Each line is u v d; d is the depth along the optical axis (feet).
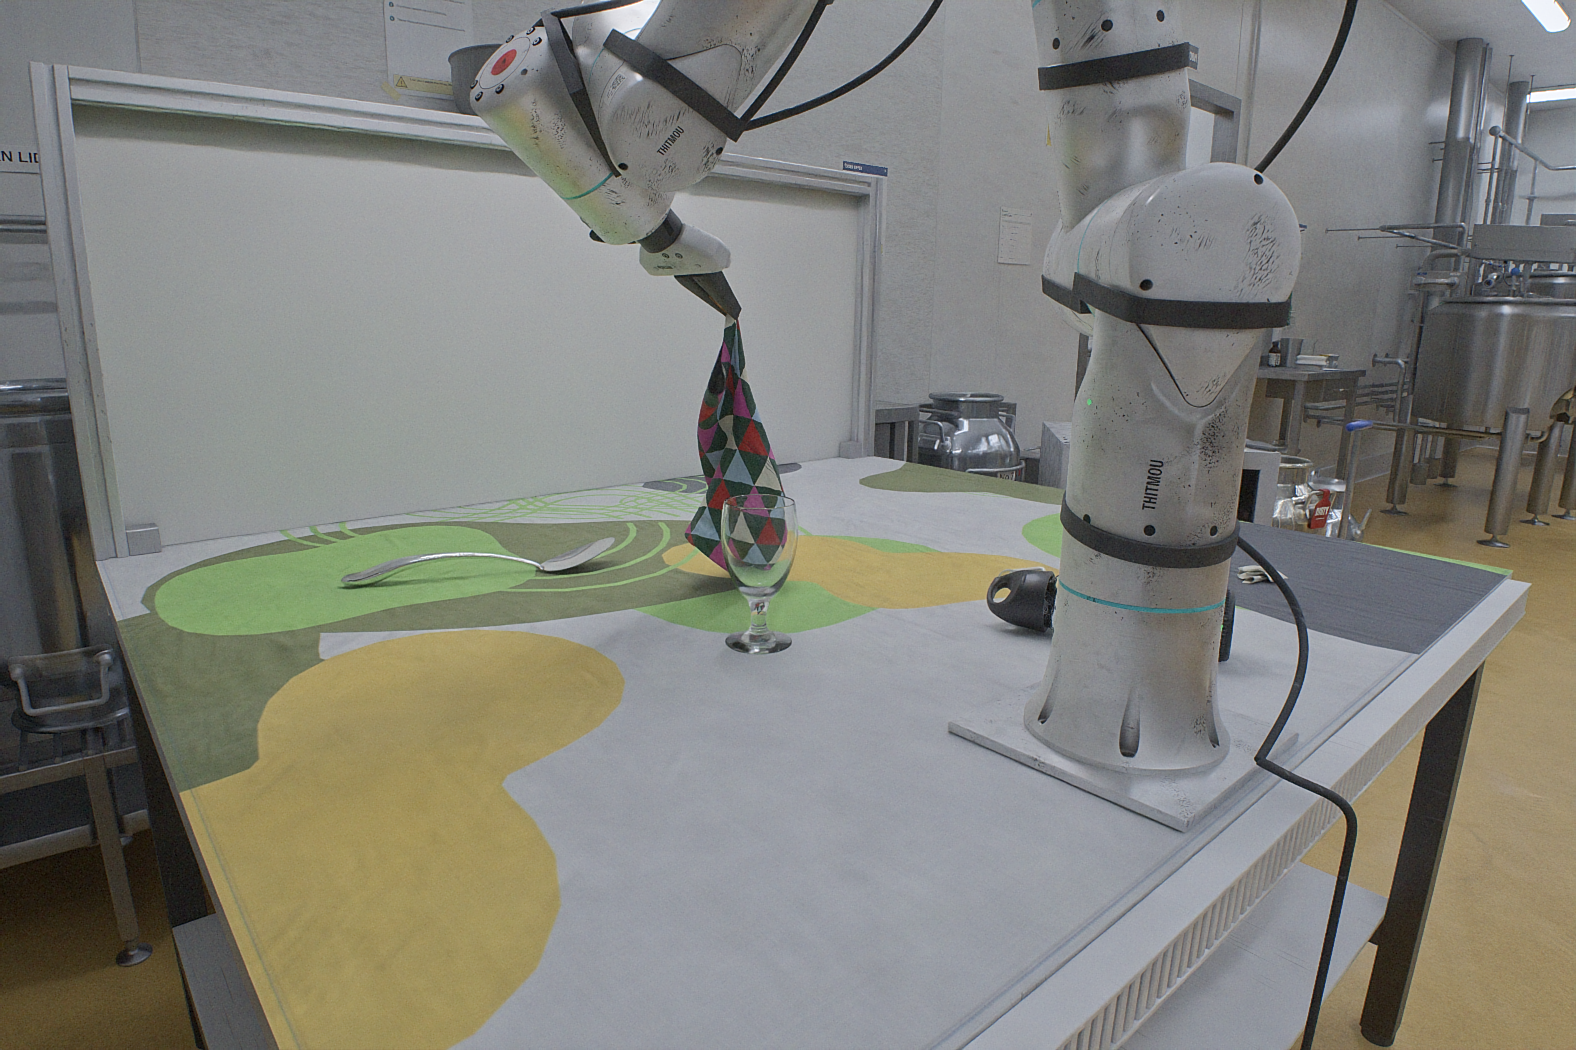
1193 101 14.131
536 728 2.398
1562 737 8.143
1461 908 5.716
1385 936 4.512
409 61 6.708
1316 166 17.162
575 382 5.413
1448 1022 4.744
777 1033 1.381
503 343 5.071
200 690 2.577
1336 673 2.833
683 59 2.195
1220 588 2.134
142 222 3.854
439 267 4.758
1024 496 5.595
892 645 3.046
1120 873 1.797
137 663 2.759
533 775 2.153
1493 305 15.265
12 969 4.937
